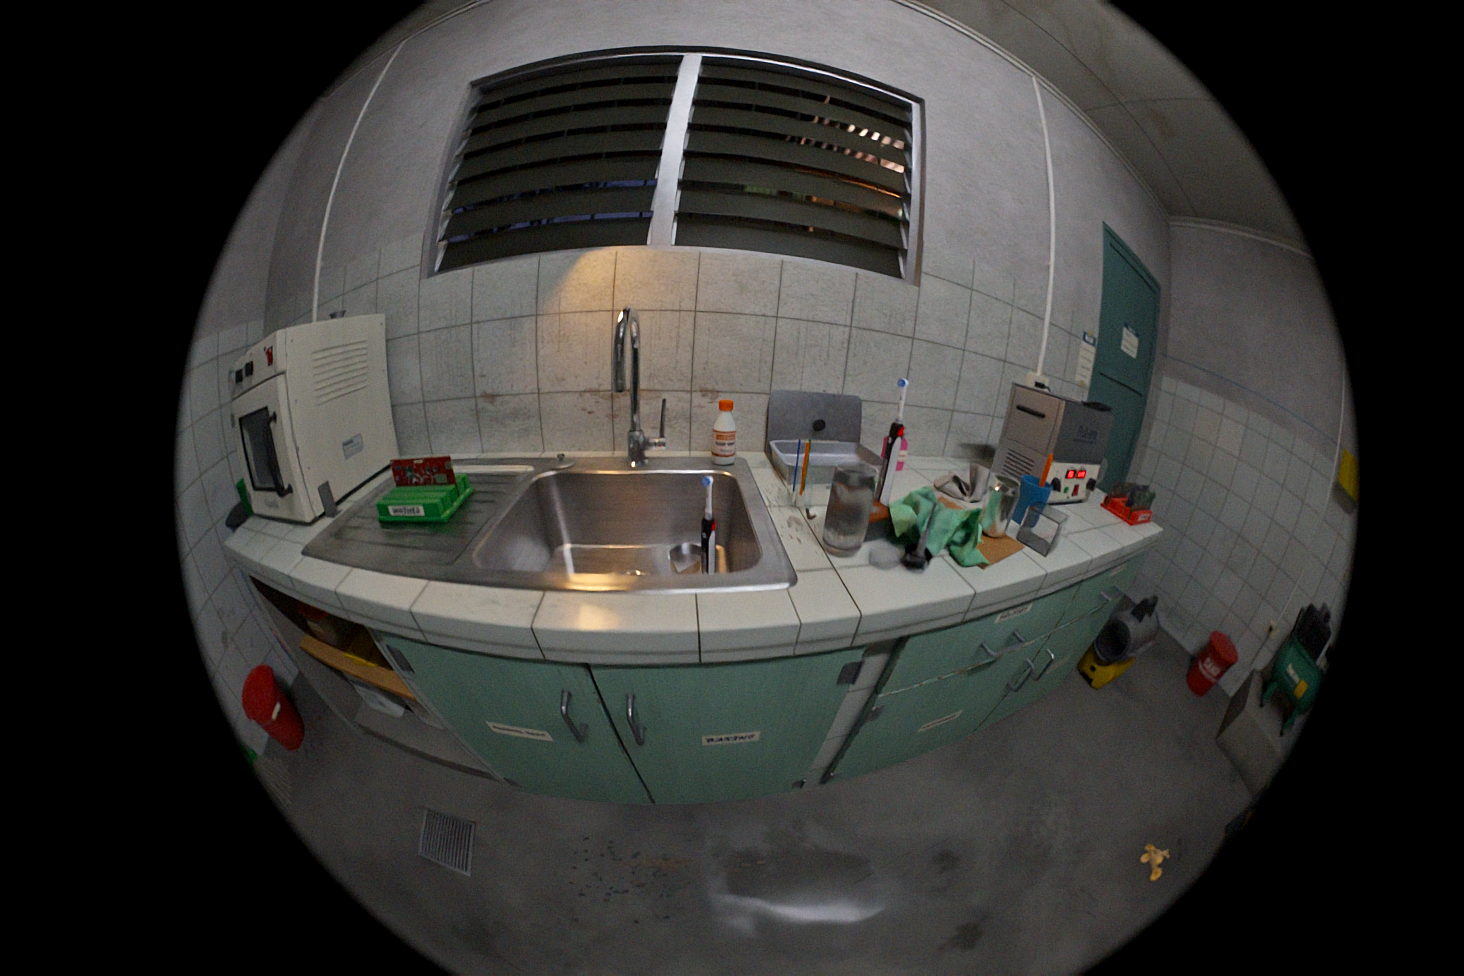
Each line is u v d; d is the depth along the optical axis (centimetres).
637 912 36.9
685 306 78.1
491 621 32.5
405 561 36.2
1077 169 71.3
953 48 46.6
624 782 55.8
